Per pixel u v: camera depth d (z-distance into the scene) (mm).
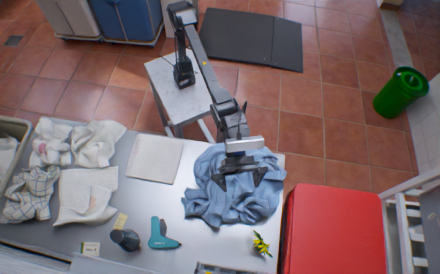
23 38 2776
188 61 1222
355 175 2077
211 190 1031
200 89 1398
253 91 2443
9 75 2517
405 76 2042
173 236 1042
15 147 1375
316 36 2822
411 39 2879
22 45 2723
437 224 849
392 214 1311
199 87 1404
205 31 2745
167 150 1196
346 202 1049
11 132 1462
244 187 1093
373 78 2564
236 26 2791
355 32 2885
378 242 973
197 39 835
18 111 2311
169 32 2691
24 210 989
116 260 991
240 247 1027
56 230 1034
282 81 2506
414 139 2216
